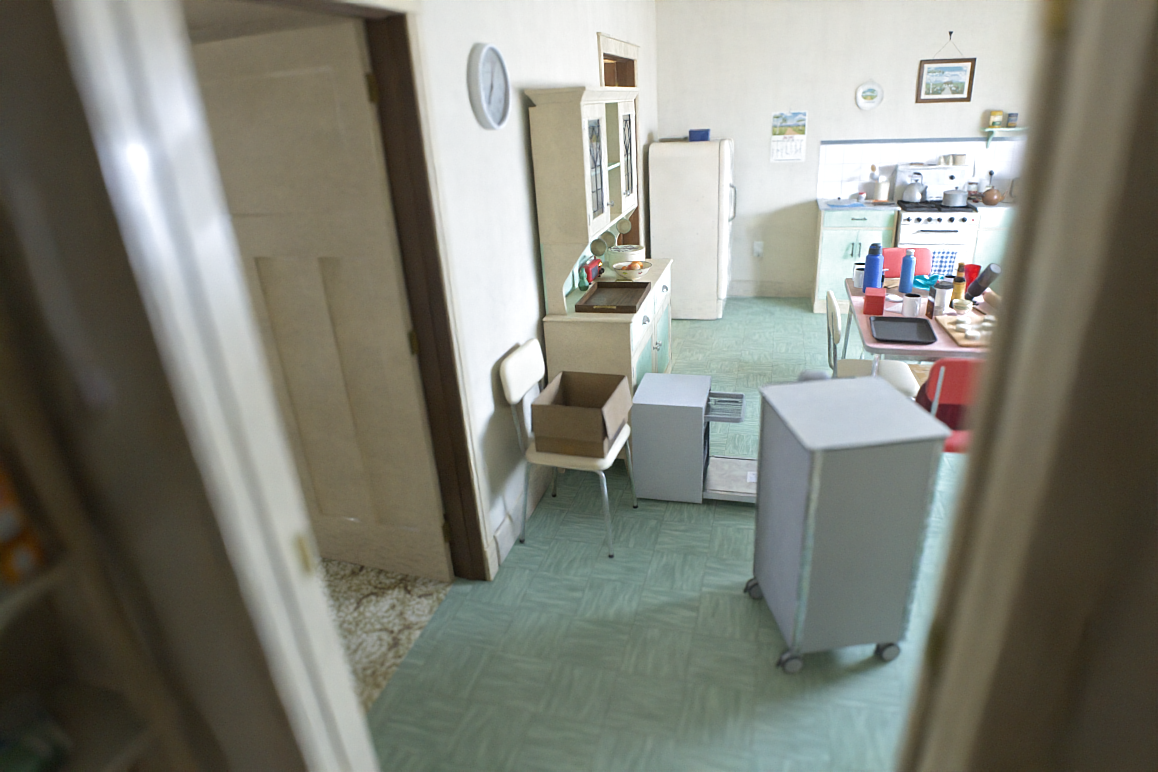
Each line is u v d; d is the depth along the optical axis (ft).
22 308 2.952
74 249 2.719
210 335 2.931
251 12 7.380
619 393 9.145
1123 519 1.973
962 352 9.097
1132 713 2.302
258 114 7.032
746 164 19.318
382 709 7.118
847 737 6.462
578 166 9.464
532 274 10.078
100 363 2.955
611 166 10.998
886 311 10.858
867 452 6.158
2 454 3.460
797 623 6.923
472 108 7.793
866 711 6.724
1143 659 2.205
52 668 4.039
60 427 3.223
